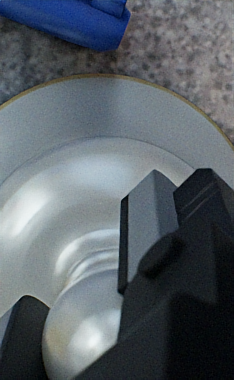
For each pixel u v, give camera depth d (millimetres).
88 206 137
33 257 137
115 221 137
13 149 160
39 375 105
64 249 136
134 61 180
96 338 94
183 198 107
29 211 138
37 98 173
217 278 63
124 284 84
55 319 99
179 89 183
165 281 72
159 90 179
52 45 177
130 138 147
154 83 181
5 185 142
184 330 51
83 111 164
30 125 165
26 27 176
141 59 181
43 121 164
